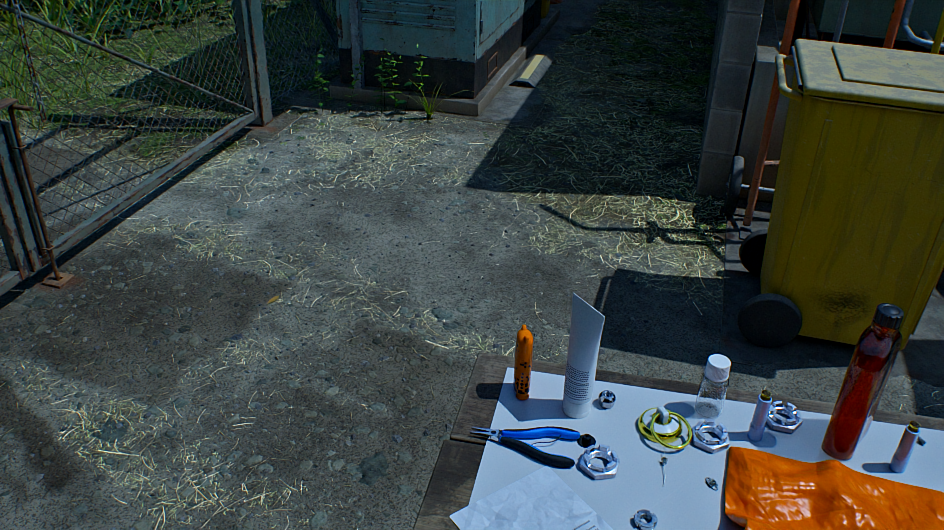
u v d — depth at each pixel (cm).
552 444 103.9
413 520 194.2
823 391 238.5
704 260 303.2
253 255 299.3
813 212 230.7
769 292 252.0
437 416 226.2
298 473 206.4
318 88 459.9
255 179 355.3
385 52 403.8
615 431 106.2
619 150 391.7
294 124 411.9
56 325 258.7
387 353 250.4
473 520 92.8
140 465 207.1
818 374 244.6
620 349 254.7
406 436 219.1
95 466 206.2
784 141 256.1
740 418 108.8
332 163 371.4
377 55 429.5
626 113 435.7
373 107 434.0
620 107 443.5
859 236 230.4
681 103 451.7
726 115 331.6
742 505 94.5
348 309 270.5
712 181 347.6
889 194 221.1
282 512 195.2
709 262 302.0
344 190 347.6
